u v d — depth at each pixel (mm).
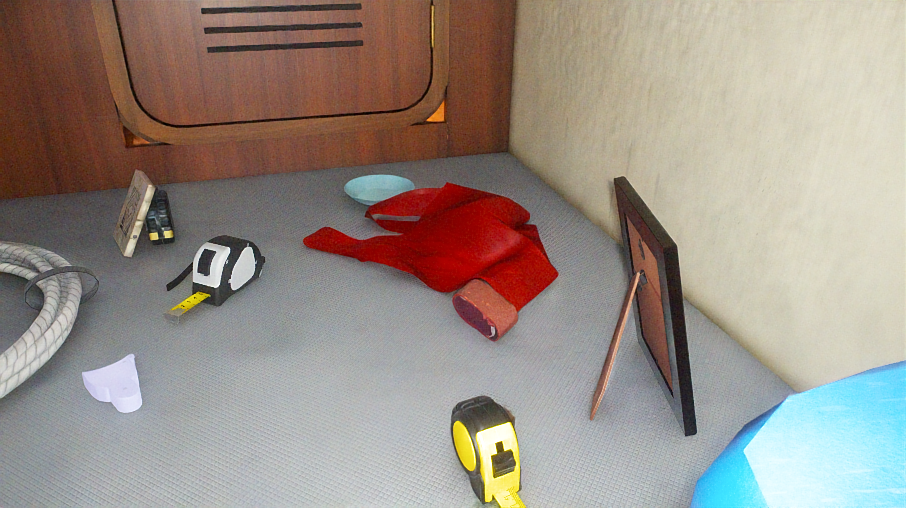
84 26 1017
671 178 824
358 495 546
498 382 679
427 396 659
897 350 555
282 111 1156
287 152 1200
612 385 677
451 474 568
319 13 1102
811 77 602
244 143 1169
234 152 1171
